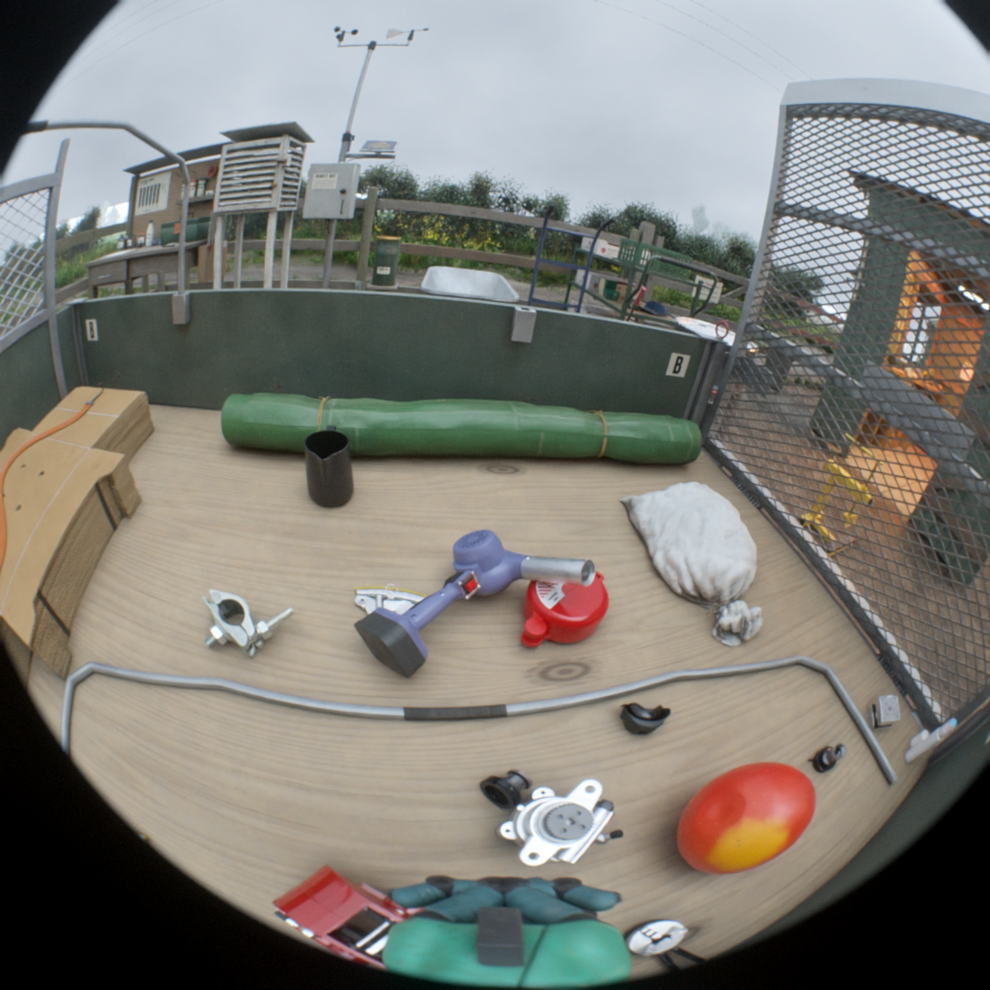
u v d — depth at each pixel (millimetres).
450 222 9291
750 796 180
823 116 575
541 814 205
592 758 333
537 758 328
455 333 873
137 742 120
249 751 222
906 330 491
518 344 918
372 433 744
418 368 889
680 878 151
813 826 160
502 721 371
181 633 311
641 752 340
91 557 284
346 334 813
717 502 692
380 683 381
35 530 168
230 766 188
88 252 5898
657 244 3372
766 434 2799
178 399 749
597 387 1016
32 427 332
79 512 274
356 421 733
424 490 744
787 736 330
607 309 3407
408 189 8580
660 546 657
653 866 177
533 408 890
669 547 643
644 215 10144
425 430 783
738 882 117
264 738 249
